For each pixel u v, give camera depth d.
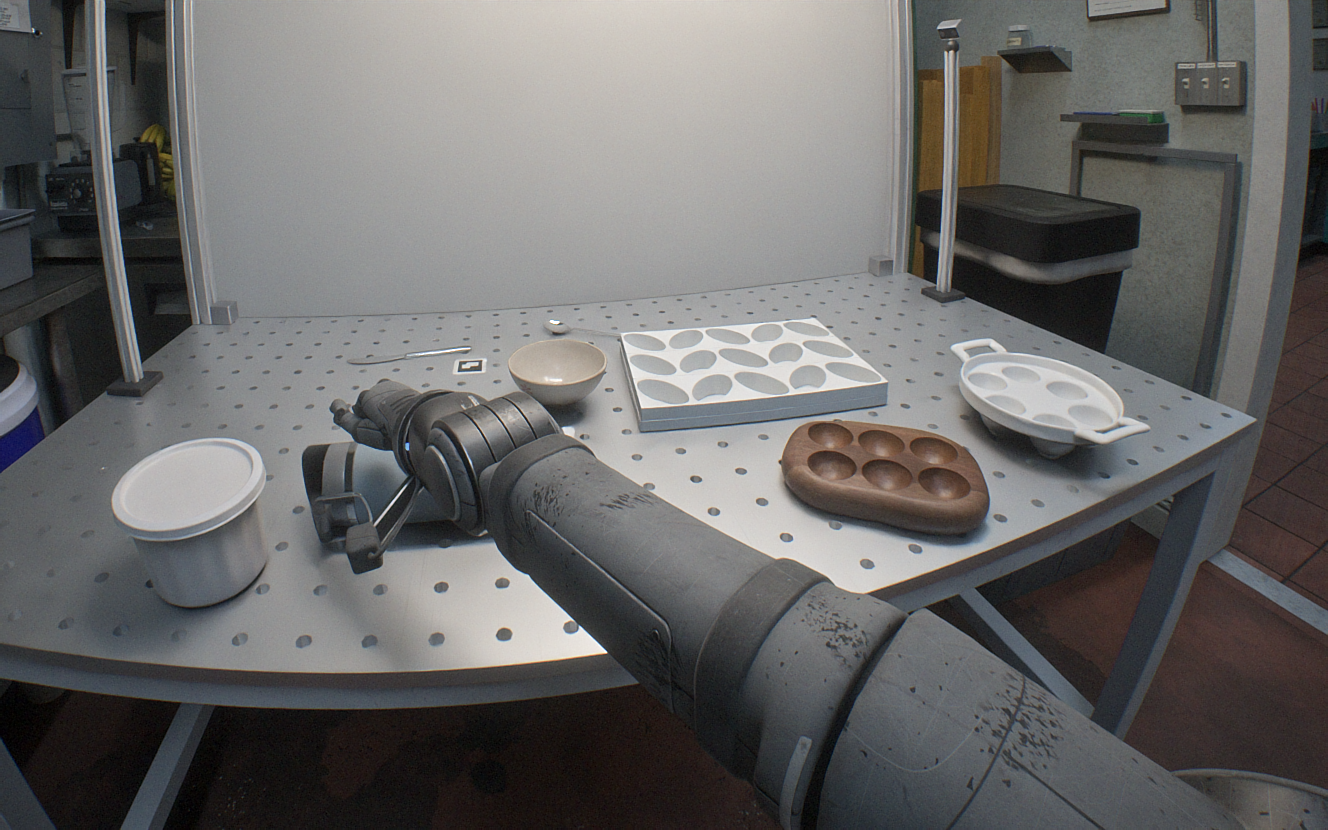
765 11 1.053
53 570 0.349
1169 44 1.040
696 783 0.684
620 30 1.019
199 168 0.926
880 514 0.416
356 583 0.386
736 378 0.680
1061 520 0.378
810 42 1.069
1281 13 0.777
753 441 0.575
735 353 0.752
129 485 0.362
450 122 0.992
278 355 0.814
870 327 0.846
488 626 0.350
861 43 1.085
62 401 0.878
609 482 0.206
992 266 0.957
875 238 1.120
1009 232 0.905
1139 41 1.117
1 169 1.122
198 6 0.919
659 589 0.149
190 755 0.571
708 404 0.612
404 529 0.454
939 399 0.614
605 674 0.339
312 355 0.820
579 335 0.900
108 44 1.684
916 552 0.389
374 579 0.392
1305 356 1.511
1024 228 0.870
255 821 0.593
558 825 0.628
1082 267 0.850
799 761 0.093
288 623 0.339
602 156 1.031
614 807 0.654
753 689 0.112
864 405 0.615
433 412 0.314
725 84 1.052
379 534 0.280
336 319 0.973
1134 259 1.143
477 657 0.322
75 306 1.250
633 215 1.047
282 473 0.525
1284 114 0.786
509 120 1.005
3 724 0.640
